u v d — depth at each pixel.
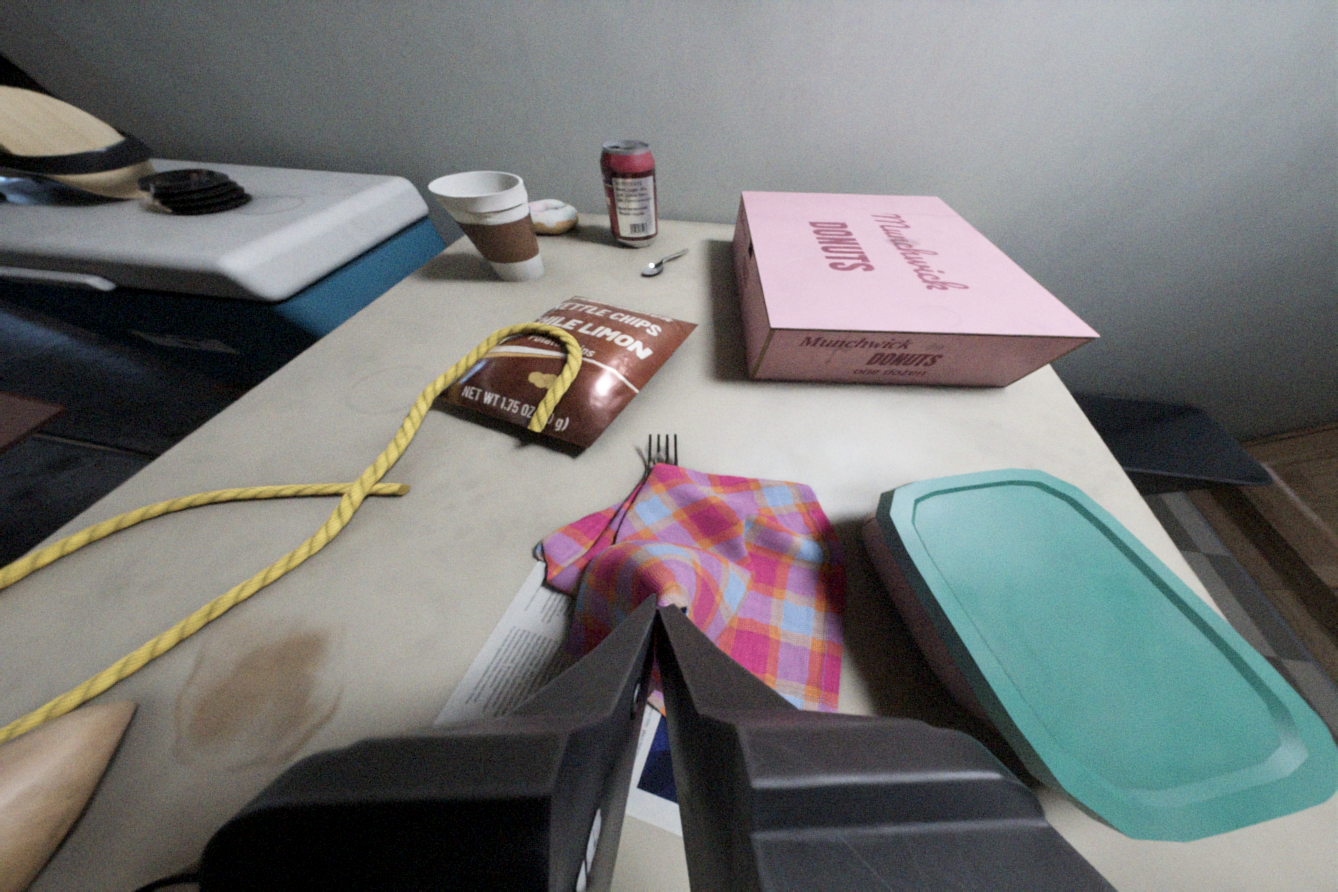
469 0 0.346
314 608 0.190
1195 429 0.750
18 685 0.167
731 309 0.377
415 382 0.299
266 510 0.224
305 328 0.428
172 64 0.433
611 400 0.254
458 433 0.266
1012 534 0.168
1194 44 0.310
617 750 0.053
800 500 0.232
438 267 0.422
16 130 0.343
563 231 0.476
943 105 0.370
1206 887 0.135
